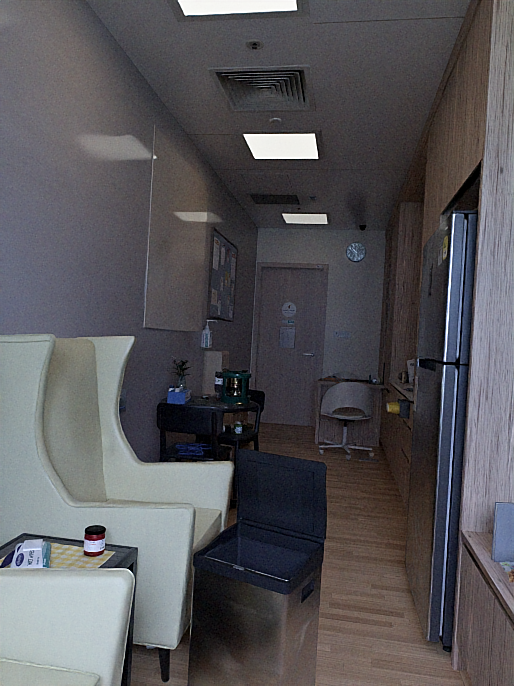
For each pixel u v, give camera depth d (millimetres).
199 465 2432
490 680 1558
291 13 2499
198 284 4634
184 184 4091
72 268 2518
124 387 3201
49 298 2338
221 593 1613
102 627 1224
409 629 2274
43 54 2189
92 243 2699
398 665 2014
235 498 3947
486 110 1990
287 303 7494
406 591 2624
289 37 2712
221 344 5665
